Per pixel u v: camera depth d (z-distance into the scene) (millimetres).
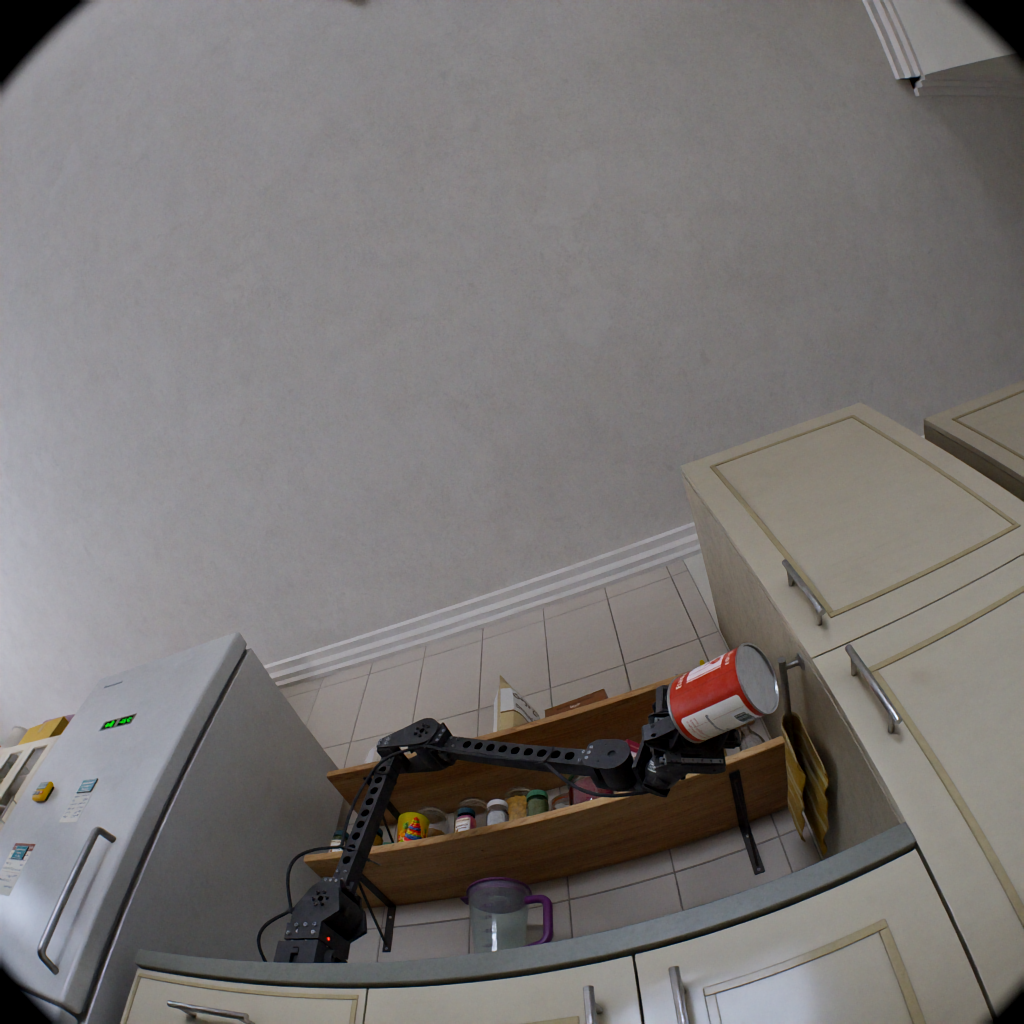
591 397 2153
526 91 1681
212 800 1165
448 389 2129
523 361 2094
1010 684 615
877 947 432
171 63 1503
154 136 1634
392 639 2505
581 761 930
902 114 1634
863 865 521
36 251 1758
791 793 1024
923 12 1210
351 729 2119
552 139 1760
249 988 620
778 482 1351
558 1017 508
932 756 599
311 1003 588
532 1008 527
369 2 1490
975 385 2117
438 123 1724
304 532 2349
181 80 1545
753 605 1203
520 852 1238
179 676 1420
